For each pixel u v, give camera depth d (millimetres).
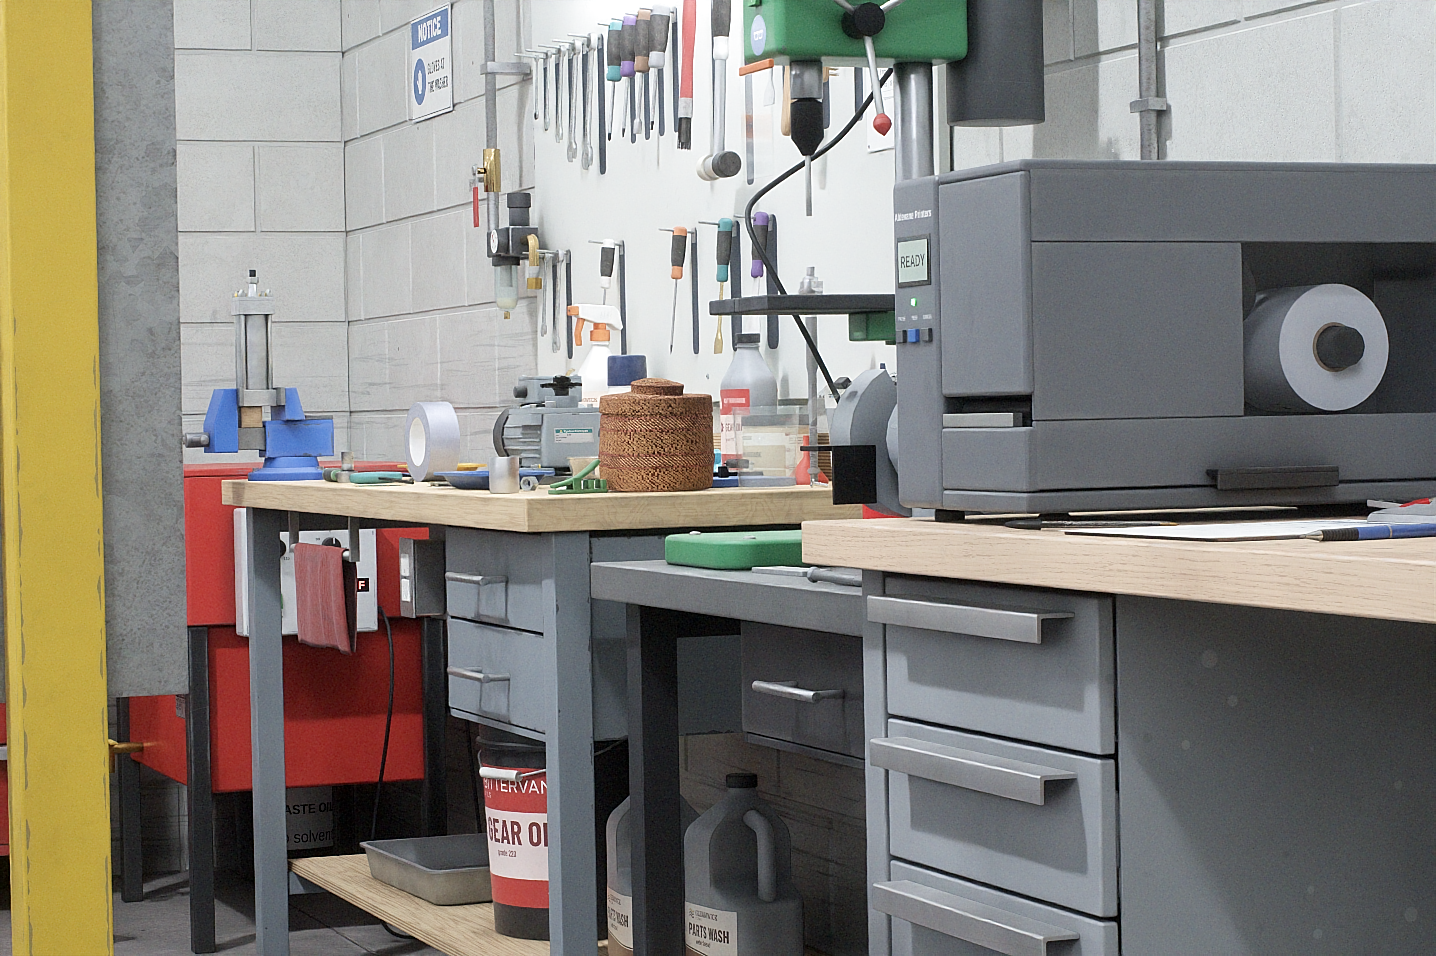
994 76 3902
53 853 2888
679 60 5210
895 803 2947
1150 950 2588
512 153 6140
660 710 3970
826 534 2954
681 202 5218
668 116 5264
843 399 3560
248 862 7040
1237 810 2615
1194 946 2602
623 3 5456
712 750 5216
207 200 7208
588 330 5672
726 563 3734
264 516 5723
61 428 2887
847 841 4705
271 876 5735
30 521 2878
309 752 6192
